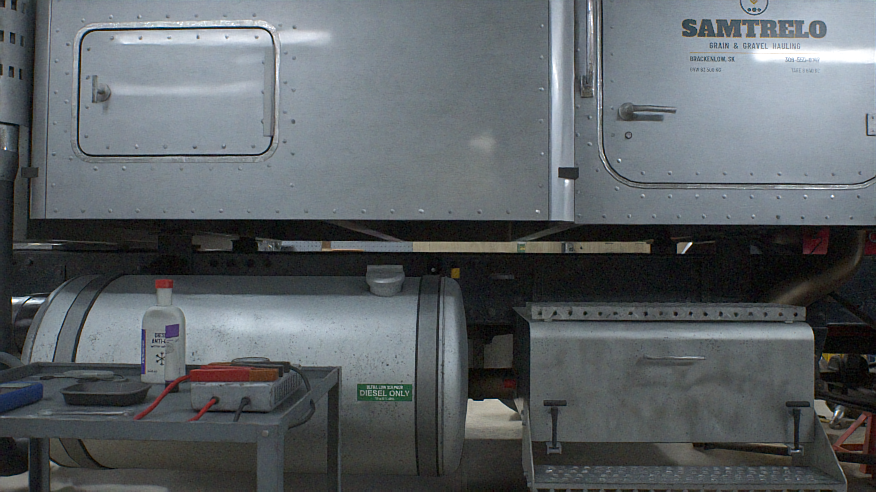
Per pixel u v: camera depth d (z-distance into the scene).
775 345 1.889
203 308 1.989
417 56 1.912
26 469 2.044
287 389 1.354
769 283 2.568
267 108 1.917
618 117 2.052
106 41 1.938
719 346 1.893
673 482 1.747
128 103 1.932
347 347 1.904
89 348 1.918
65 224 2.259
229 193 1.917
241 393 1.241
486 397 2.641
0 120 1.890
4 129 1.921
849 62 2.036
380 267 2.031
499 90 1.903
